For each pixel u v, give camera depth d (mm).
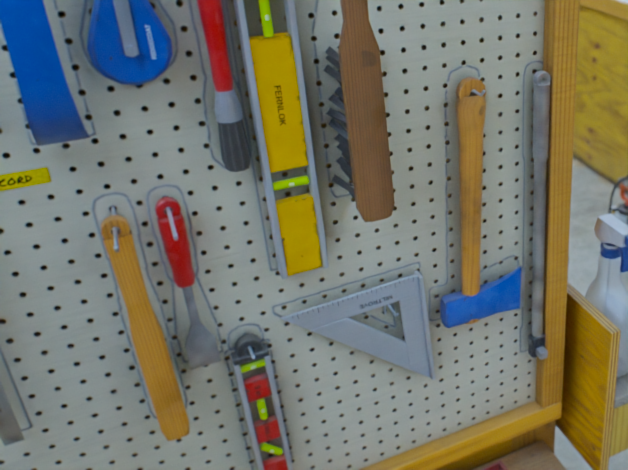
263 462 947
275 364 914
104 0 629
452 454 1117
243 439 933
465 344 1071
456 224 975
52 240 718
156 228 769
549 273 1070
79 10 653
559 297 1102
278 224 810
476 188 931
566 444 2476
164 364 780
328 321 907
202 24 689
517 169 992
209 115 752
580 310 1147
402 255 950
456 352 1068
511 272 1036
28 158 678
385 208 809
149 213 758
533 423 1188
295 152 792
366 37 722
